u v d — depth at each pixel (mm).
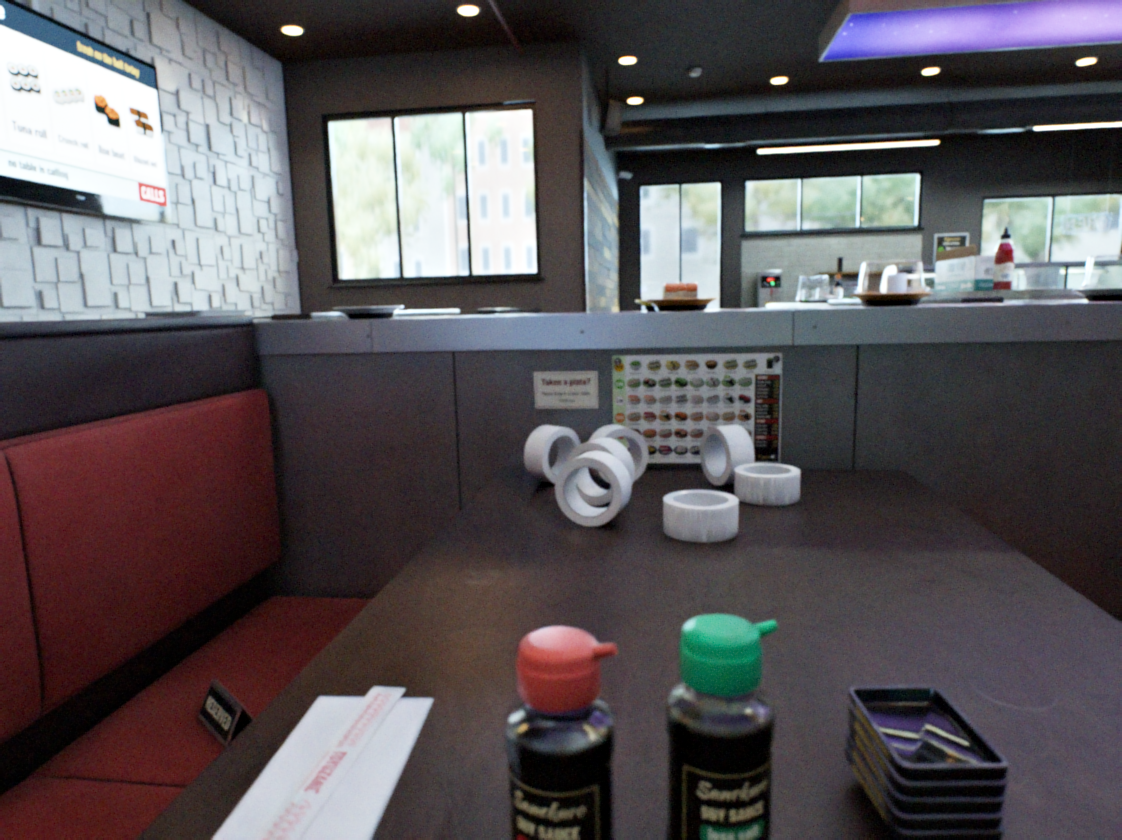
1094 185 9048
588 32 5321
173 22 4508
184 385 1363
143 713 1166
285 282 5835
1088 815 475
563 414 1547
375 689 656
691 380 1485
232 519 1449
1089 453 1416
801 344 1447
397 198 5879
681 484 1382
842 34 4645
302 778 532
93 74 3717
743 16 5091
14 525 962
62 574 1038
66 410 1092
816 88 6863
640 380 1499
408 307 5958
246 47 5288
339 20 4981
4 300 3323
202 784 530
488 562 983
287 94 5824
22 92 3302
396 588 899
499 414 1566
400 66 5669
